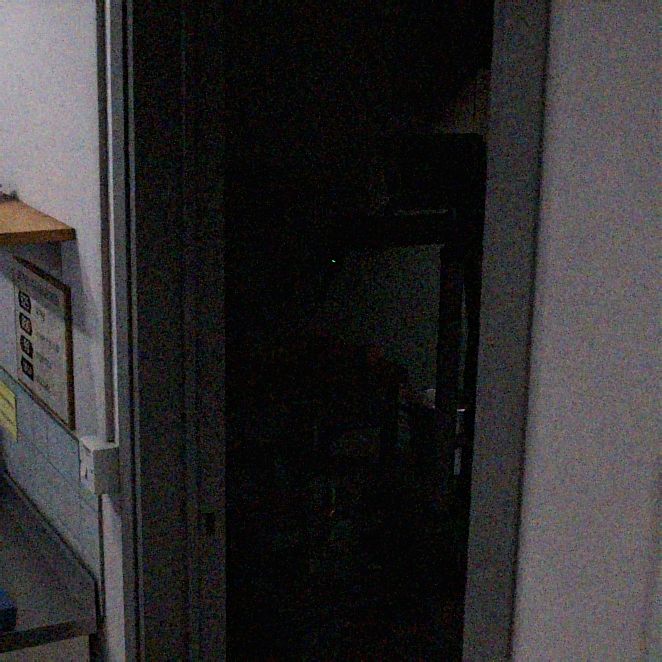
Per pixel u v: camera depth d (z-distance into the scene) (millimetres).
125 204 1948
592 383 1028
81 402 2279
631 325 980
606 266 998
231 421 3559
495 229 1112
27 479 2652
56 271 2333
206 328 2033
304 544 2477
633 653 1015
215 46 1933
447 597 4283
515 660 1163
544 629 1119
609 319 1002
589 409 1035
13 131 2501
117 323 2035
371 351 3819
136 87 1887
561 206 1040
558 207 1043
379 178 4189
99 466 2105
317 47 3976
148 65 1888
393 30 4093
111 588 2239
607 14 966
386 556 3953
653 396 966
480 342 1162
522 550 1136
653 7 922
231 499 4196
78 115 2127
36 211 2372
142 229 1943
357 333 4288
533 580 1126
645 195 951
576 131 1013
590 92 993
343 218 3579
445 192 2853
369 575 2525
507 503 1138
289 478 2598
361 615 4143
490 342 1136
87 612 2294
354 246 3525
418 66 4168
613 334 999
